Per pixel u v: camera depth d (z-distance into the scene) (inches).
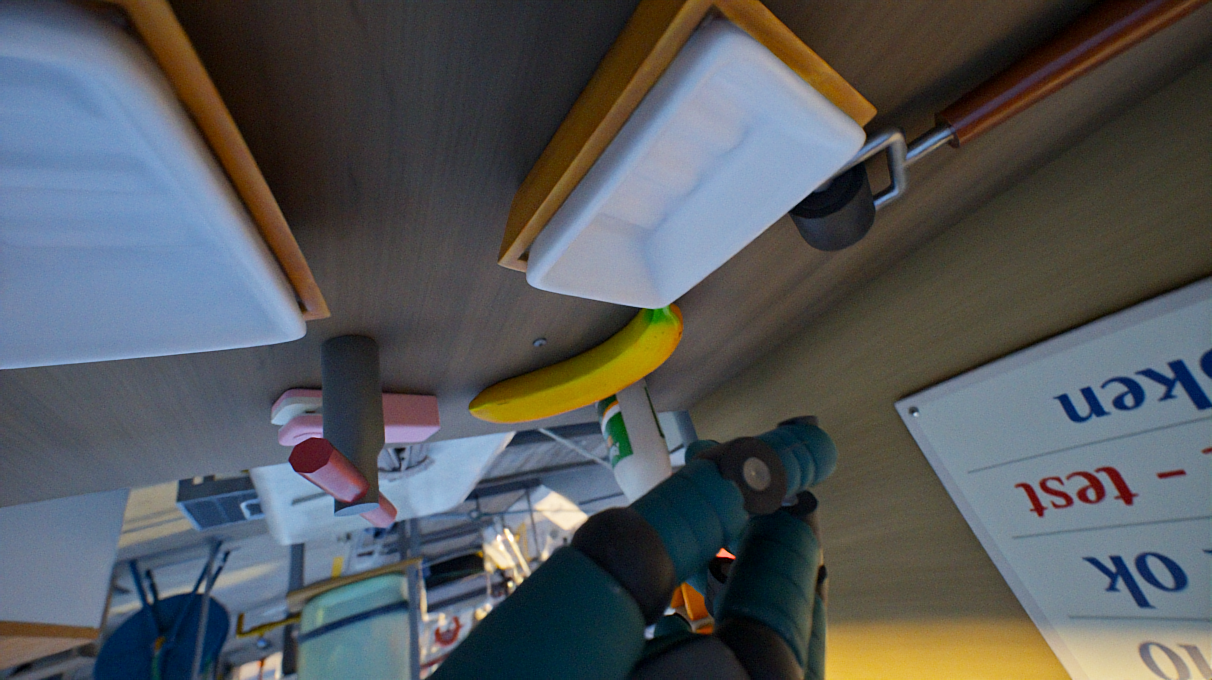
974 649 15.01
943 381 15.12
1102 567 12.50
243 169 5.66
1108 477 12.28
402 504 66.09
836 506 18.23
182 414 12.58
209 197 5.22
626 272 9.28
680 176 8.12
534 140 7.96
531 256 7.86
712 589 6.47
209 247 7.18
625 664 3.23
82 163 5.81
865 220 10.37
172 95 4.93
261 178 5.80
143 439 13.16
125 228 6.58
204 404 12.43
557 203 7.26
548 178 7.34
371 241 8.99
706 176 8.45
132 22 4.48
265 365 11.60
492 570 319.76
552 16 6.46
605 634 3.23
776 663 3.46
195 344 7.32
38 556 39.79
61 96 5.19
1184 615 11.67
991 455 13.97
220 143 5.37
